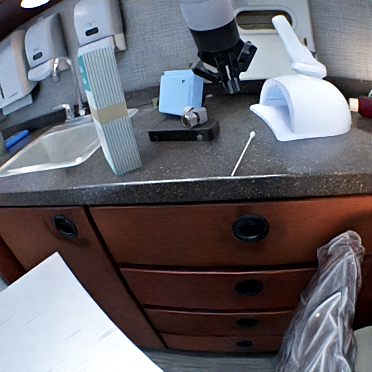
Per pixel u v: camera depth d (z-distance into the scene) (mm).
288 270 462
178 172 386
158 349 965
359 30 538
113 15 614
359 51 584
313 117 400
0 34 650
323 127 405
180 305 597
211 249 454
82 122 787
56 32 673
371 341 374
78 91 747
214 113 610
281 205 374
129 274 551
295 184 337
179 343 781
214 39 321
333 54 622
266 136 448
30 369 204
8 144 836
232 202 390
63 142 815
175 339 760
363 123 451
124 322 744
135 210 429
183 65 754
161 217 428
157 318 671
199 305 583
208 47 339
